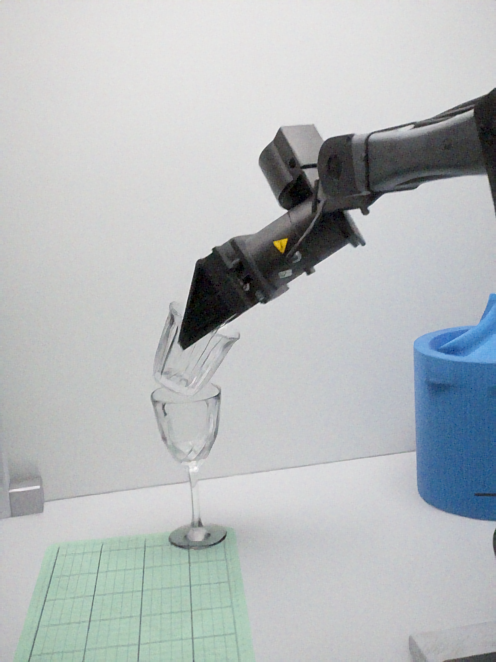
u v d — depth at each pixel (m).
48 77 1.095
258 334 1.212
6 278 1.134
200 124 1.141
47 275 1.143
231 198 1.168
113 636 0.865
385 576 0.949
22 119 1.099
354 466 1.249
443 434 1.069
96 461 1.205
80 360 1.173
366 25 1.156
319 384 1.244
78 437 1.193
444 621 0.859
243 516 1.115
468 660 0.751
